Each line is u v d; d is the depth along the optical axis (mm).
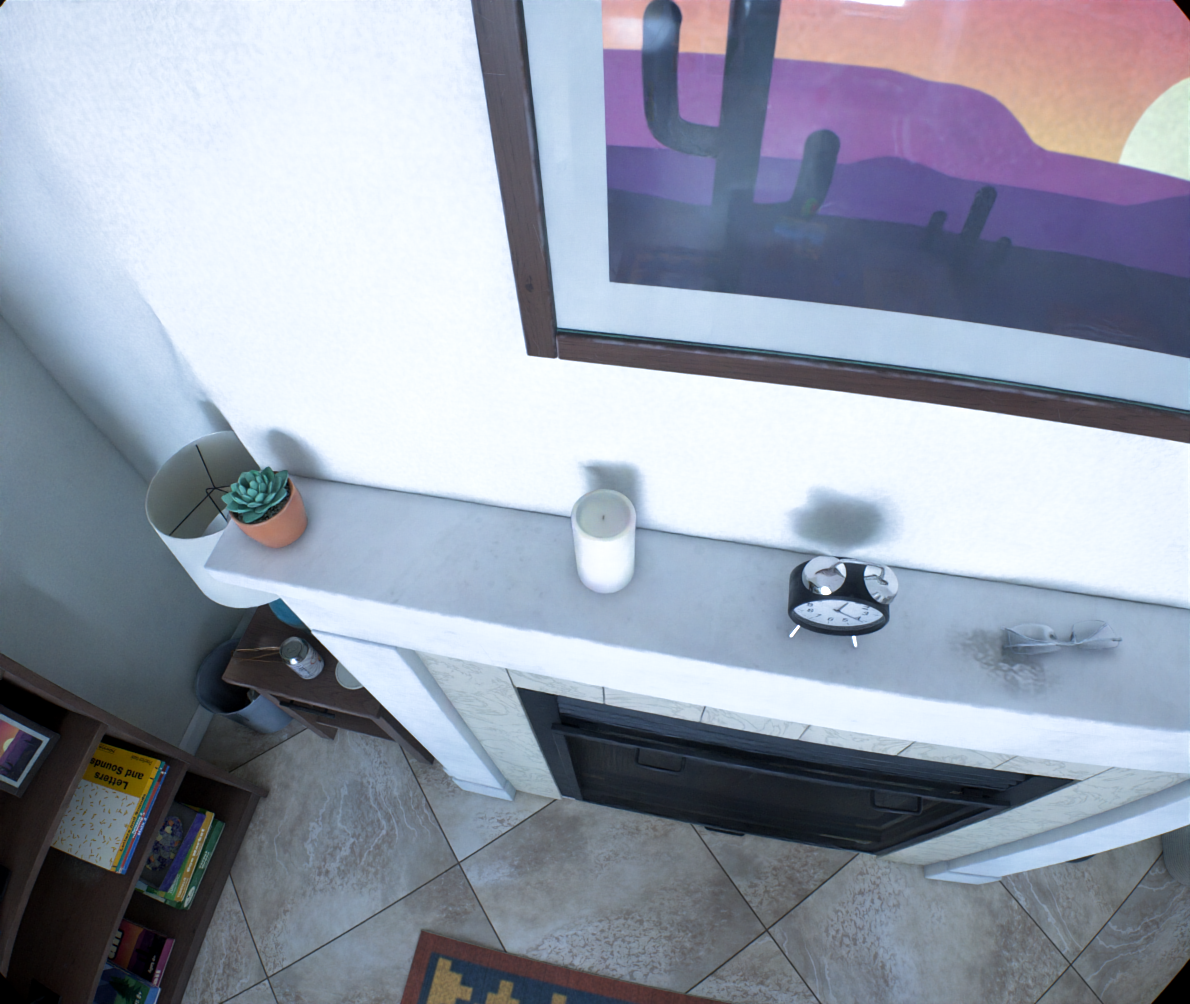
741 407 597
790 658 693
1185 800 840
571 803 1861
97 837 1359
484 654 882
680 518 766
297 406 744
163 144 484
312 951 1643
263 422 787
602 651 728
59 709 1276
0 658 1010
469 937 1662
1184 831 1563
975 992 1501
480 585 762
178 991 1515
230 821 1770
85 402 1412
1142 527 605
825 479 654
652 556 774
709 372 529
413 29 384
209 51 414
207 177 505
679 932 1650
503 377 632
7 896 1042
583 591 751
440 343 612
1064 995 1459
